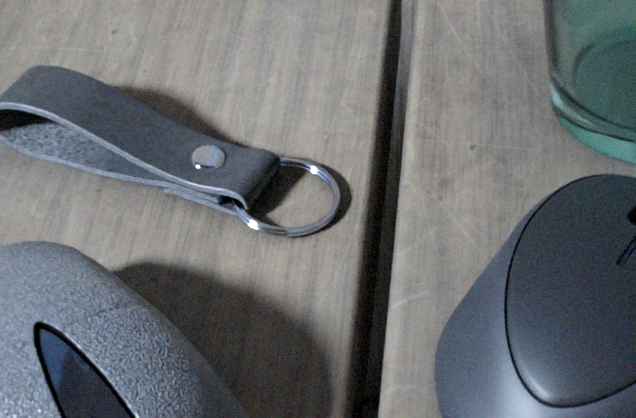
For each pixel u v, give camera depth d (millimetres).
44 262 315
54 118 376
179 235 365
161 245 362
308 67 420
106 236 365
